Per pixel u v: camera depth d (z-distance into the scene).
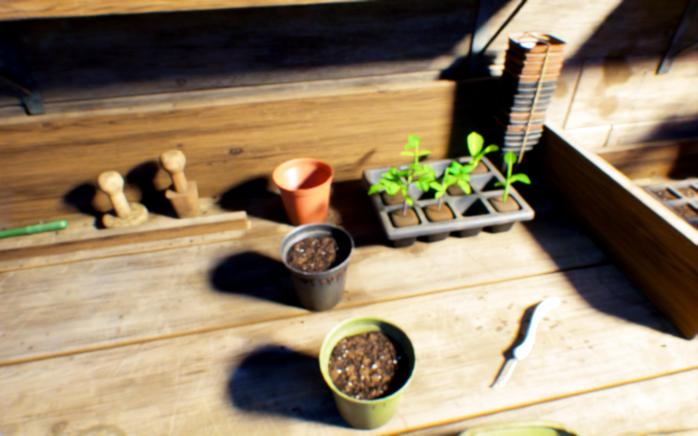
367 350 0.413
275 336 0.511
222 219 0.655
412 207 0.635
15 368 0.481
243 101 0.660
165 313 0.541
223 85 0.669
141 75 0.635
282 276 0.591
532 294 0.560
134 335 0.514
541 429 0.390
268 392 0.454
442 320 0.528
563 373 0.468
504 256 0.618
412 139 0.693
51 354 0.496
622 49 0.775
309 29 0.644
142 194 0.719
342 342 0.419
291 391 0.455
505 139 0.707
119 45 0.605
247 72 0.664
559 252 0.623
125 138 0.655
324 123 0.708
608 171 0.596
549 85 0.657
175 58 0.630
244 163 0.722
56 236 0.627
